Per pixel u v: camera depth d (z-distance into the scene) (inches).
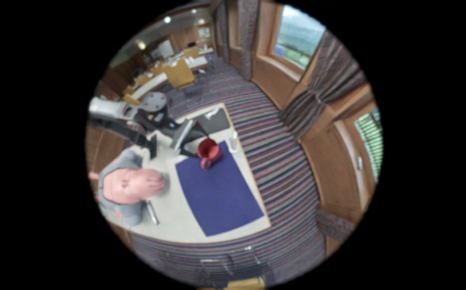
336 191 18.56
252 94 60.92
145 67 88.71
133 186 5.93
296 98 29.28
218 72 80.86
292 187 35.72
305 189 34.21
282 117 44.71
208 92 64.21
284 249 20.41
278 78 38.03
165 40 59.82
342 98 11.67
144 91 31.51
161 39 55.81
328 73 10.55
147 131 6.60
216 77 75.19
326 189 24.91
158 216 9.64
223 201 11.53
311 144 33.82
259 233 27.52
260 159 42.47
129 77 63.60
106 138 27.58
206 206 11.18
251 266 16.95
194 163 13.89
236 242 25.85
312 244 17.05
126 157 9.71
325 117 21.64
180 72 32.02
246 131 48.51
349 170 13.23
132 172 6.87
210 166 13.67
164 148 15.28
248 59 47.90
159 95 4.88
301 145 44.07
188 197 11.67
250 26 21.10
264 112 53.52
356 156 12.02
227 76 74.83
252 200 11.42
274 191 36.01
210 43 113.00
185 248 22.14
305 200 31.72
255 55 42.46
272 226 28.52
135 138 9.25
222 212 10.81
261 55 41.25
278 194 35.20
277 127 49.03
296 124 36.61
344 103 11.63
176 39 73.16
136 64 66.56
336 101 14.38
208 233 9.15
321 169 28.82
